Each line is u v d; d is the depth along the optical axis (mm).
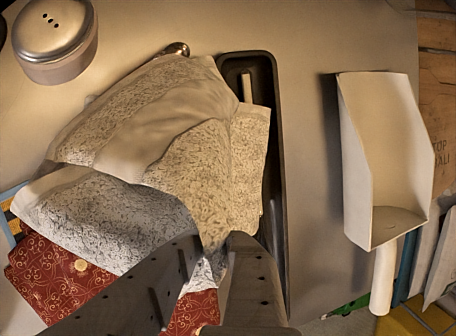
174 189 103
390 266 371
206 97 138
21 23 73
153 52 191
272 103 245
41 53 89
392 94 283
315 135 299
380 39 255
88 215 120
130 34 174
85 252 124
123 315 78
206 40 202
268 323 75
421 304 2221
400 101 284
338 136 311
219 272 116
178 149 110
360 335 2309
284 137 287
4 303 243
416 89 315
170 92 133
